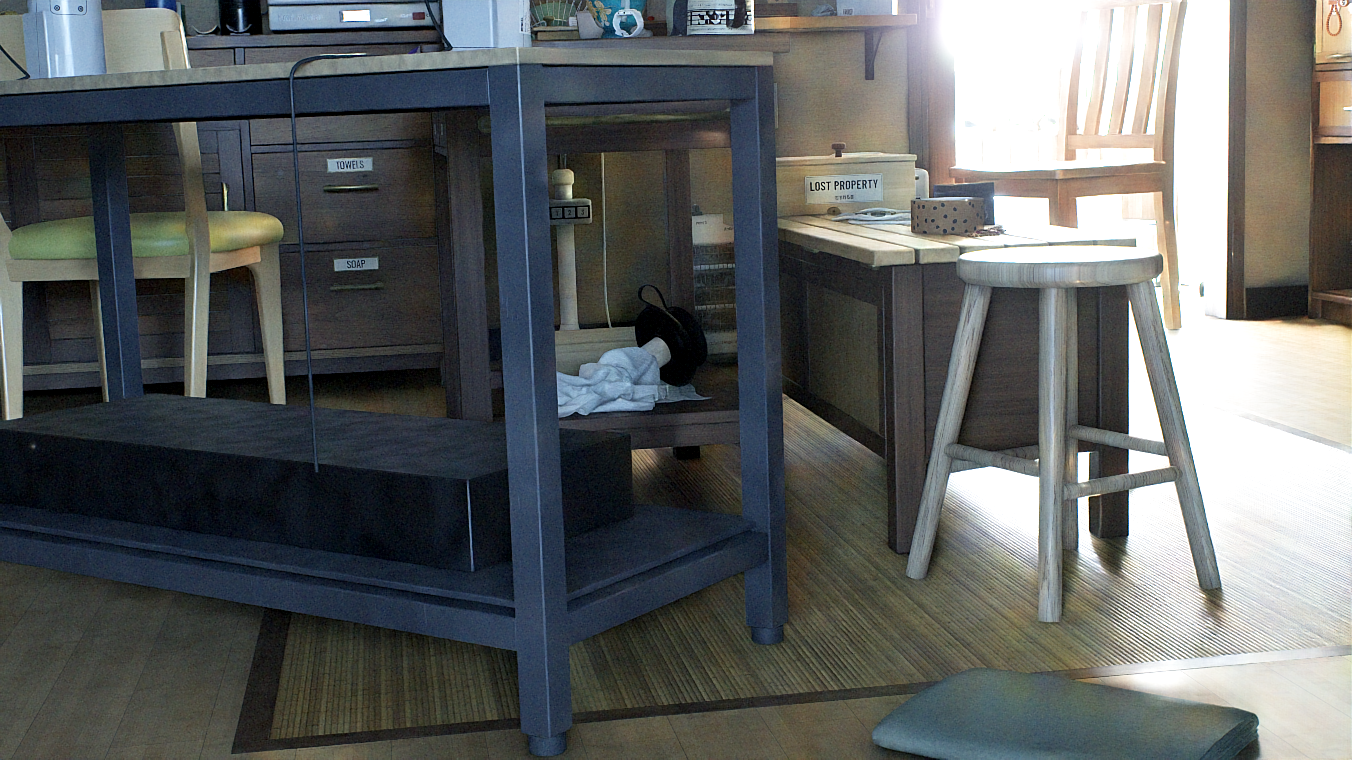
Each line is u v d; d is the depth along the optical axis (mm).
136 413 2409
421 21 4215
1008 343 2513
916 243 2538
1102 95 4993
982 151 6527
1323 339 4570
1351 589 2258
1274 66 4981
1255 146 5004
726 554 2010
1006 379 2520
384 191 4200
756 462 2079
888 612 2229
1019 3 6479
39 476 2287
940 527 2672
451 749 1795
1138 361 4300
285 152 4167
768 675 1996
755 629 2114
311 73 1808
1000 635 2115
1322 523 2613
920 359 2484
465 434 2154
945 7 4944
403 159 4197
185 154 3119
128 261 2694
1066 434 2449
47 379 4153
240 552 2025
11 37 3080
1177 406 2261
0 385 3257
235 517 2089
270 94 1847
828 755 1741
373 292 4228
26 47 2349
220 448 2118
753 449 2079
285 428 2244
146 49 3081
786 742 1781
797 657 2062
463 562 1897
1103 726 1698
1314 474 2951
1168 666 1975
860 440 2675
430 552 1922
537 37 3211
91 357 4148
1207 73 5077
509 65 1666
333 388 4328
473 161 2464
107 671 2098
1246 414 3527
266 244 3521
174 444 2157
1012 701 1778
